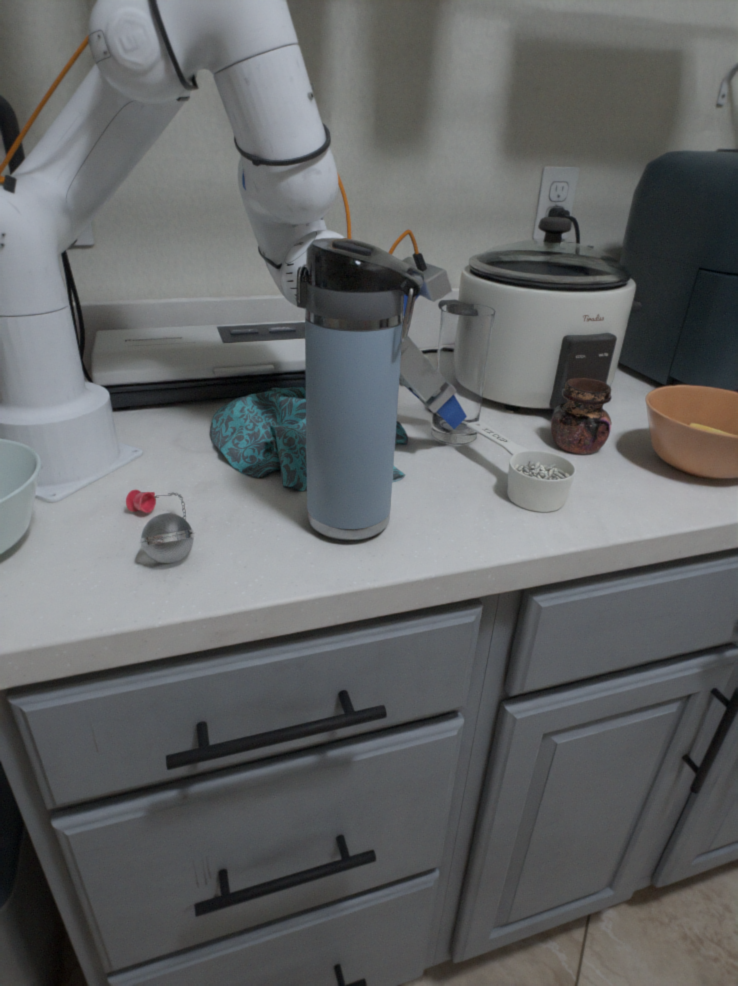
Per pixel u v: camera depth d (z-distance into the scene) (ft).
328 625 1.737
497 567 1.831
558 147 3.396
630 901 3.849
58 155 2.054
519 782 2.464
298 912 2.508
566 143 3.399
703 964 3.566
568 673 2.210
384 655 1.874
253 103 1.714
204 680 1.702
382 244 3.356
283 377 2.830
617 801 2.809
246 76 1.679
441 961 3.210
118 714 1.666
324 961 2.680
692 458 2.227
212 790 1.945
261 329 3.008
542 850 2.814
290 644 1.759
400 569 1.783
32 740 1.629
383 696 1.963
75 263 2.955
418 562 1.815
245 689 1.765
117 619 1.565
